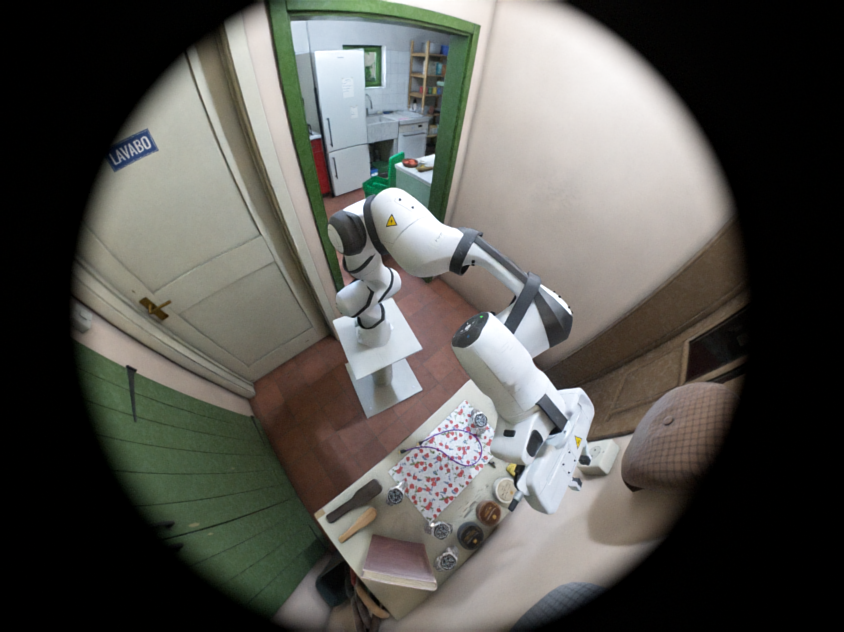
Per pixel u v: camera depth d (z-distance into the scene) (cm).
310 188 83.7
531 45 68.6
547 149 93.7
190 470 56.8
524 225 127.3
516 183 116.7
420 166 183.5
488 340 26.9
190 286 80.8
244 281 100.6
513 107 93.1
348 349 101.7
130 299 63.2
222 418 97.5
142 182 47.8
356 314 75.2
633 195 75.1
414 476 63.2
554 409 25.2
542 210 113.6
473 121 113.6
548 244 121.4
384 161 344.1
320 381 160.0
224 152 60.5
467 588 38.6
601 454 42.4
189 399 80.6
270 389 152.7
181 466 54.2
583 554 26.8
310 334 164.4
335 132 237.2
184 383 86.5
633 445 29.9
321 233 102.4
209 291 89.0
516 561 37.3
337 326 108.2
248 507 70.9
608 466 40.0
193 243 72.7
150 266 64.3
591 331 124.8
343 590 70.3
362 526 52.0
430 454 67.2
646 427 29.0
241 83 44.8
